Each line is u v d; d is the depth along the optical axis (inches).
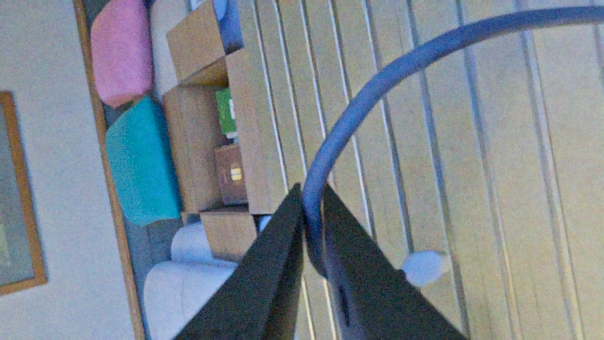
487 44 14.23
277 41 22.77
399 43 16.89
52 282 53.62
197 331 2.70
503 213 14.66
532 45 13.61
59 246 54.49
